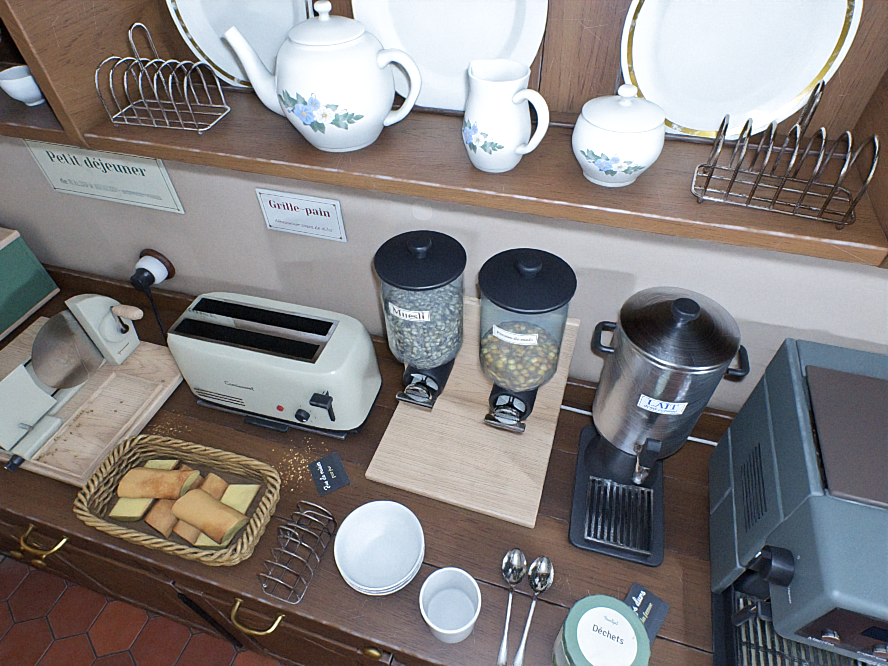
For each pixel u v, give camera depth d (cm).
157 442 99.9
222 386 103.5
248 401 104.8
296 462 103.1
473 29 65.1
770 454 72.7
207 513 90.6
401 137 66.4
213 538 89.0
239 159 64.6
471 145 57.7
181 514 91.3
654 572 87.2
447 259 75.0
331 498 97.7
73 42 66.2
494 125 55.1
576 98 68.6
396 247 77.2
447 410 107.8
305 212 98.3
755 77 59.6
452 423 105.7
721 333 69.9
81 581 155.4
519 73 56.2
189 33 75.2
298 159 63.3
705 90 61.9
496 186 57.9
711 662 78.3
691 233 53.5
